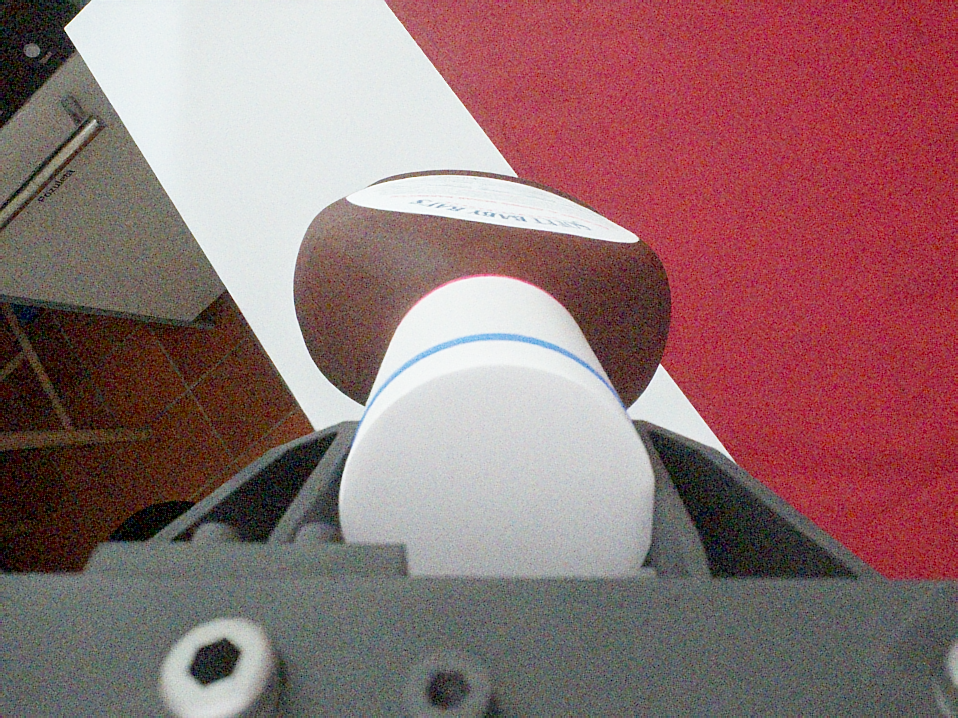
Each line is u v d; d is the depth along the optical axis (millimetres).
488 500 91
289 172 641
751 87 539
